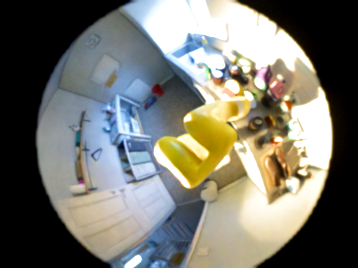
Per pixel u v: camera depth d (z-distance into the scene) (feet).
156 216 3.416
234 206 2.246
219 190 4.213
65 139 1.463
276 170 1.149
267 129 1.518
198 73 2.344
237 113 0.832
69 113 1.818
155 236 5.771
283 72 0.679
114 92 4.751
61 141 1.206
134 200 3.194
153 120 6.670
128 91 5.299
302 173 0.642
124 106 6.580
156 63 4.589
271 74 0.915
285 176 0.989
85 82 2.336
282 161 1.125
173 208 4.909
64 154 1.253
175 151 0.702
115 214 1.917
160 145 0.760
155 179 5.460
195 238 1.450
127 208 2.592
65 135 1.491
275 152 1.344
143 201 3.568
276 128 1.396
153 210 3.602
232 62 1.707
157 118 6.531
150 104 7.024
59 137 1.108
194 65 2.454
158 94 6.426
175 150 0.707
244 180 3.578
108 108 3.856
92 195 1.612
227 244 0.806
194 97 5.544
